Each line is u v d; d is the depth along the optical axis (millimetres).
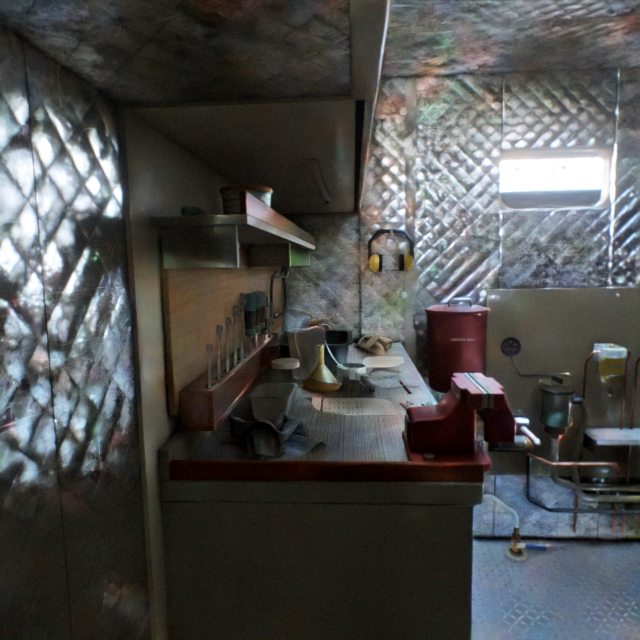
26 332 467
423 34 1560
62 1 400
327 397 1207
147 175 728
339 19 438
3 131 439
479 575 1865
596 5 1402
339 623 763
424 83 1915
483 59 1762
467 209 1958
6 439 438
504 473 2057
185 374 842
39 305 486
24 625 459
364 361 1644
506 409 793
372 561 749
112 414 630
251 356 1114
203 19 434
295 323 2076
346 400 1175
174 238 741
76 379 550
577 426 2017
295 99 641
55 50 489
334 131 784
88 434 573
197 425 815
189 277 868
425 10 1412
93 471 583
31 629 469
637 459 2017
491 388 786
